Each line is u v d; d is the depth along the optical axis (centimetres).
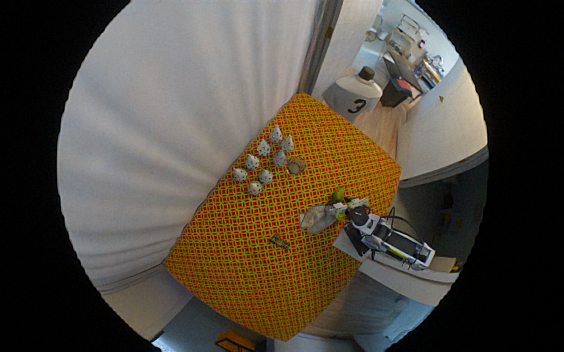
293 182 68.1
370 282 109.7
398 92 135.6
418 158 108.2
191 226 60.3
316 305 50.2
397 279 59.8
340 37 73.2
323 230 62.1
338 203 57.0
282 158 62.7
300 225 62.2
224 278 53.9
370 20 69.6
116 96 10.8
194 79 22.9
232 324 92.9
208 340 77.0
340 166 71.0
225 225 61.5
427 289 26.6
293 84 70.5
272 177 65.0
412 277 48.0
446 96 64.2
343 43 83.8
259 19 22.7
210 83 27.0
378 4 47.3
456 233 77.9
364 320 89.6
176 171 34.8
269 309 49.5
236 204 64.5
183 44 15.3
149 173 26.1
